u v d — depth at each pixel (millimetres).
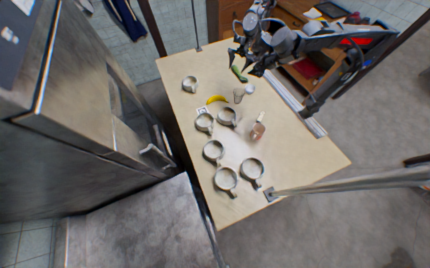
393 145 1595
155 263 580
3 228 444
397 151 1561
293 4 1568
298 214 1322
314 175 700
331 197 1377
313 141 784
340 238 1227
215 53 1188
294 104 870
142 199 696
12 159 254
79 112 290
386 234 1227
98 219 663
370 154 1558
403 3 1133
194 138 823
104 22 1461
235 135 821
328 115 1814
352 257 1166
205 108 921
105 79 469
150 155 601
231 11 1518
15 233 464
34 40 252
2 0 220
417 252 1164
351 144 1620
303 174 705
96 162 368
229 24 1623
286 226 1282
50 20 316
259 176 652
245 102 932
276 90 953
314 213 1321
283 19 1685
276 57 496
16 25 227
